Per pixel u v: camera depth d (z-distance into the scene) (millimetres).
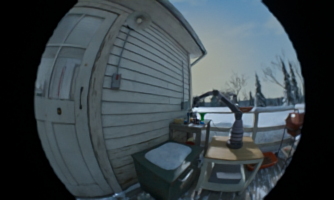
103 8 269
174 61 1348
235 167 571
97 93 470
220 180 488
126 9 518
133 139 725
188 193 523
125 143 649
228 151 565
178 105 1390
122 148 621
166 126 1120
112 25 472
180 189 444
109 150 518
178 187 416
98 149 420
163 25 991
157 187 394
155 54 982
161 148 718
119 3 387
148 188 465
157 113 1013
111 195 302
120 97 651
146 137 851
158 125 1007
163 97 1105
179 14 770
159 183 383
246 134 1116
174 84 1320
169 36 1239
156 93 995
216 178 522
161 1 523
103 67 493
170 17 820
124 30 602
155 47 980
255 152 368
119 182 477
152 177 426
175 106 1314
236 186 323
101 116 512
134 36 712
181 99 1475
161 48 1083
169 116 1185
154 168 447
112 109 588
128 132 689
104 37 475
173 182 328
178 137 1367
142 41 816
